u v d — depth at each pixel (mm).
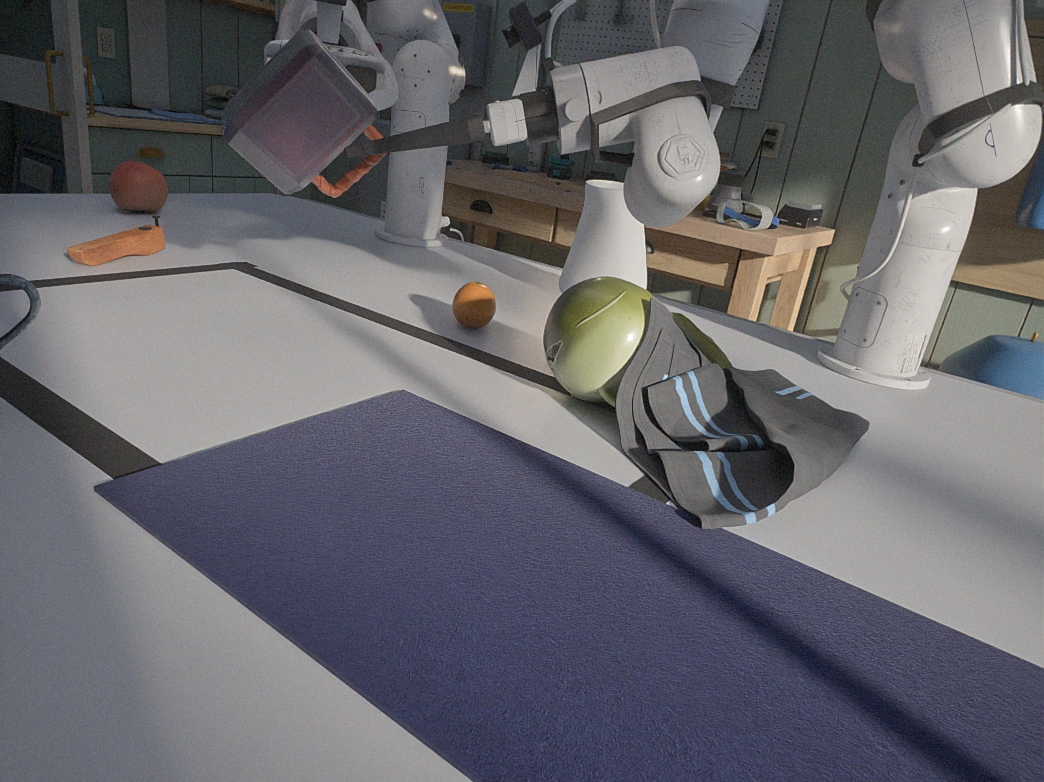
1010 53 625
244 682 283
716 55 657
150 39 3095
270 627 314
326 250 1050
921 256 755
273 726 266
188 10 3197
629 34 2628
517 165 3073
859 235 2334
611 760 268
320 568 351
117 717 260
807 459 500
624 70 620
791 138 2394
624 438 541
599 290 576
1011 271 2095
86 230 958
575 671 309
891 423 682
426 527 398
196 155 2850
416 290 904
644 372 573
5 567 326
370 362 639
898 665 343
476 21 2920
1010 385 1830
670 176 603
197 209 1211
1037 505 550
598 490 467
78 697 266
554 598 355
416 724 271
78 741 249
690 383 595
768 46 2354
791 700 311
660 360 585
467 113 3157
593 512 439
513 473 472
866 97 2238
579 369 573
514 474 471
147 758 247
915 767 286
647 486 488
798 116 2366
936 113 656
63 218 1006
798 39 2317
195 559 344
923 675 339
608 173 2701
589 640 329
